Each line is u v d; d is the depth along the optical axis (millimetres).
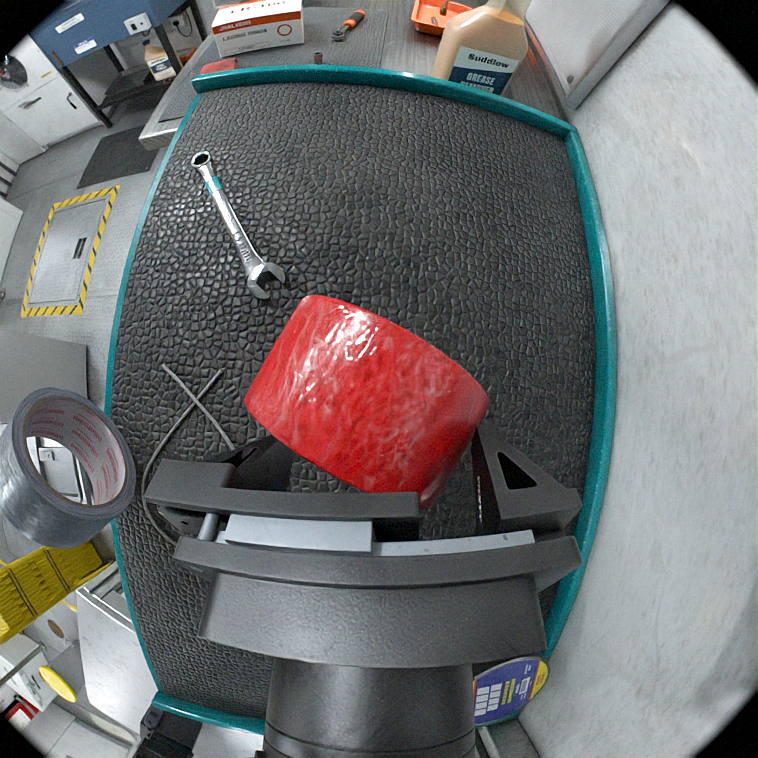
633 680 109
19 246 1014
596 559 206
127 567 190
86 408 167
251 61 287
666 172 133
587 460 228
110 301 1100
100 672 248
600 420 221
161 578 194
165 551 195
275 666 53
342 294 212
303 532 69
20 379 667
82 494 958
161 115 277
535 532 96
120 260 1106
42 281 1046
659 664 96
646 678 99
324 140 213
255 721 192
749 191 66
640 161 156
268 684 198
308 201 211
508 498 92
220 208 199
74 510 113
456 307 219
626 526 183
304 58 295
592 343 230
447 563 57
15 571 538
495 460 106
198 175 203
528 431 223
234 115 206
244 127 206
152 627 190
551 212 230
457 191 222
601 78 156
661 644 104
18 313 1022
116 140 1086
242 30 240
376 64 304
